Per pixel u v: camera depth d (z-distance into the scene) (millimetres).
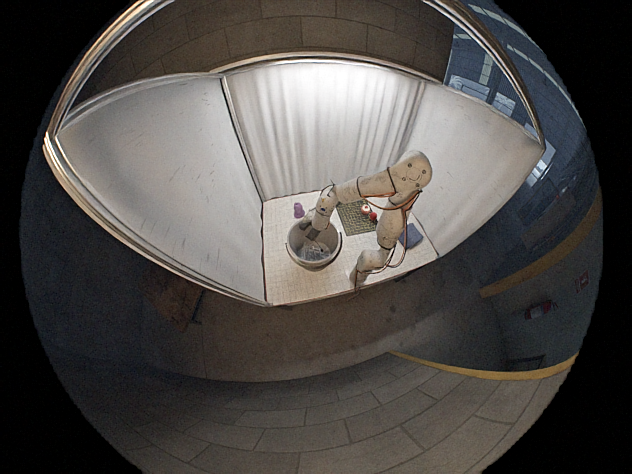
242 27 262
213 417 334
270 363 1084
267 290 839
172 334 1130
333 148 987
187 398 447
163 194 224
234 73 434
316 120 793
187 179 311
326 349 1162
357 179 405
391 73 534
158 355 923
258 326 1295
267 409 504
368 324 1270
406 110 750
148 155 170
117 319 736
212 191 458
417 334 1135
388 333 1193
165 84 155
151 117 152
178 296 1025
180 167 280
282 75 523
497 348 690
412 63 488
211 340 1168
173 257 213
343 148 1003
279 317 1352
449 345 976
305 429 320
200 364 991
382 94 659
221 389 726
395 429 200
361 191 402
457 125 490
